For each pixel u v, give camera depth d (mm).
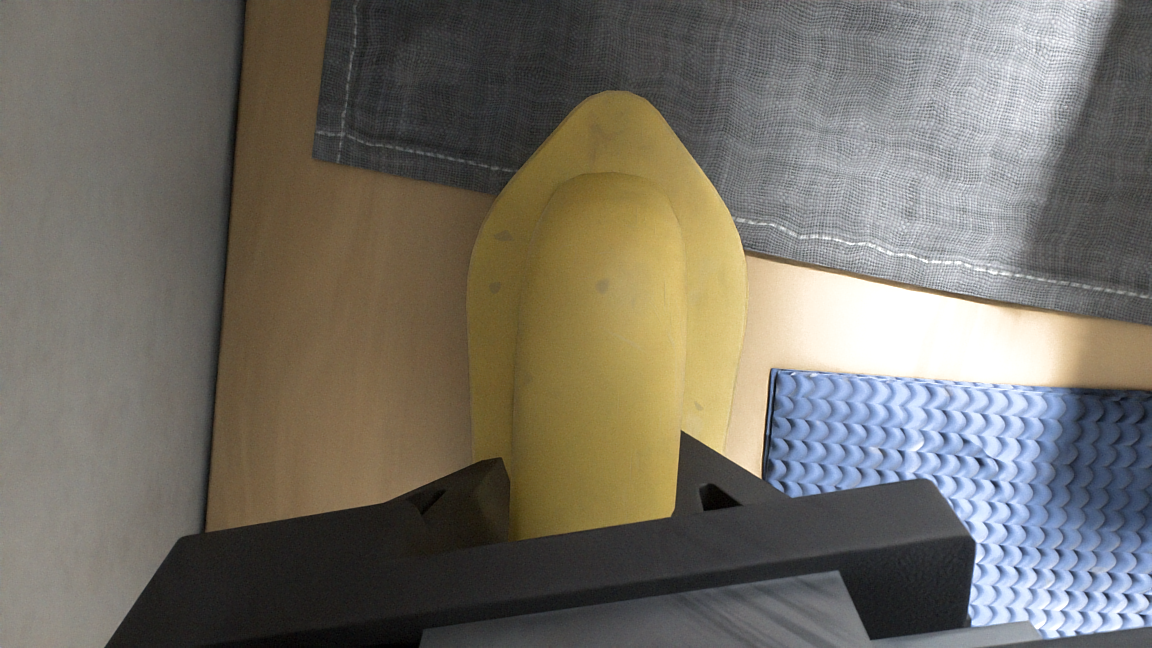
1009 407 168
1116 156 160
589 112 131
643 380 90
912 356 171
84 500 147
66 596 146
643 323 91
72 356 137
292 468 189
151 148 151
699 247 133
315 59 173
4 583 129
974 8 157
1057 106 160
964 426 170
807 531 59
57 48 122
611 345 90
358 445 186
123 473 159
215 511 192
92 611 155
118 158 141
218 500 192
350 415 185
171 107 155
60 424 137
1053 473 170
